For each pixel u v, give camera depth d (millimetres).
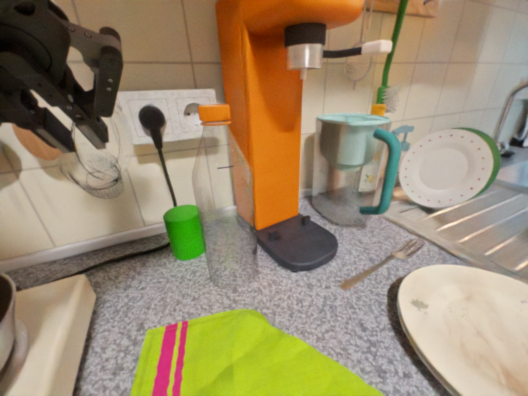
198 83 425
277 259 387
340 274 373
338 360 258
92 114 183
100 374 254
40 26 119
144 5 355
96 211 435
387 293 337
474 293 312
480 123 881
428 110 726
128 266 408
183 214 399
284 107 386
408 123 710
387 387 234
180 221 379
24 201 384
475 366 232
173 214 401
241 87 356
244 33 313
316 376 241
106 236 457
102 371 257
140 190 453
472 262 388
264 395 226
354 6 263
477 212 546
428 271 340
